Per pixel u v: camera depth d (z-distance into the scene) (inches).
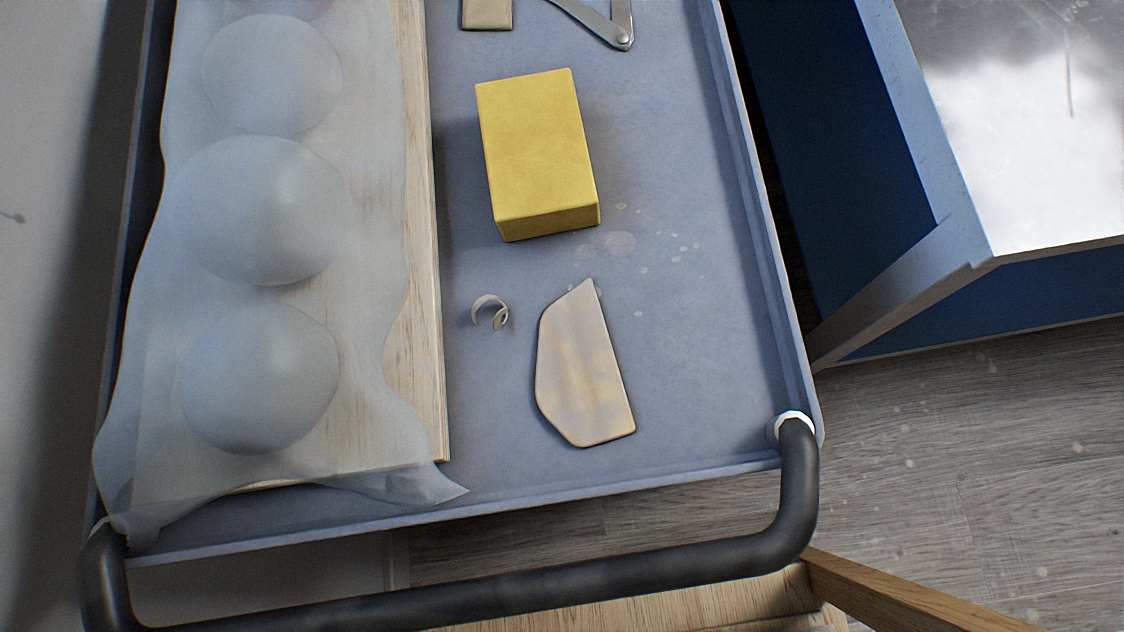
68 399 19.73
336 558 35.68
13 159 19.00
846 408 48.18
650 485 15.63
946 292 25.03
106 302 21.79
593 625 36.74
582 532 45.63
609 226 18.81
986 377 48.78
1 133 18.73
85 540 15.42
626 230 18.76
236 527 16.26
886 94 46.47
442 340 17.58
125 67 24.36
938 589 44.10
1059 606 43.65
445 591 14.27
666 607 36.98
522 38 21.06
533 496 15.61
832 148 45.09
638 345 17.64
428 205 18.36
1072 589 43.98
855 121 45.78
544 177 17.54
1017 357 49.24
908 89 22.06
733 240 18.61
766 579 37.38
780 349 17.51
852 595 29.96
